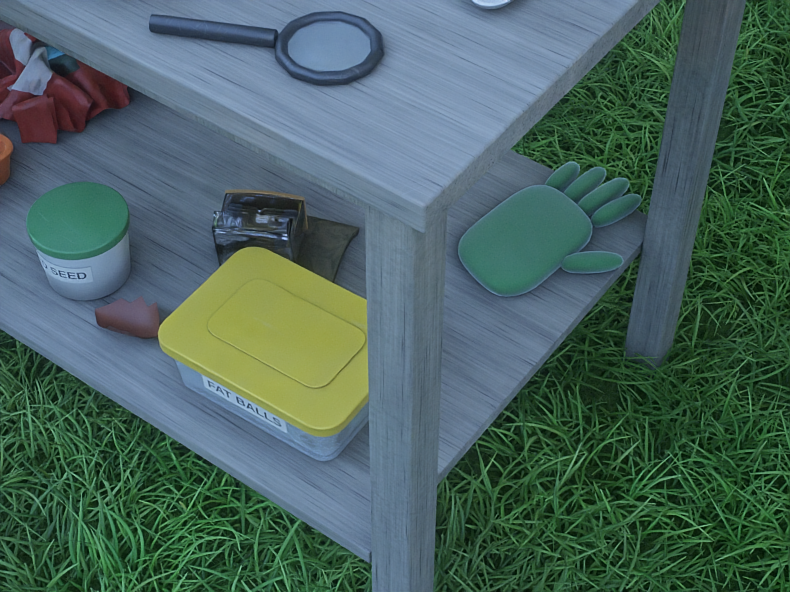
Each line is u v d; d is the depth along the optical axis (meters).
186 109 1.104
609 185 1.759
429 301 1.162
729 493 1.727
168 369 1.601
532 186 1.755
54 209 1.635
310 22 1.122
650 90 2.228
